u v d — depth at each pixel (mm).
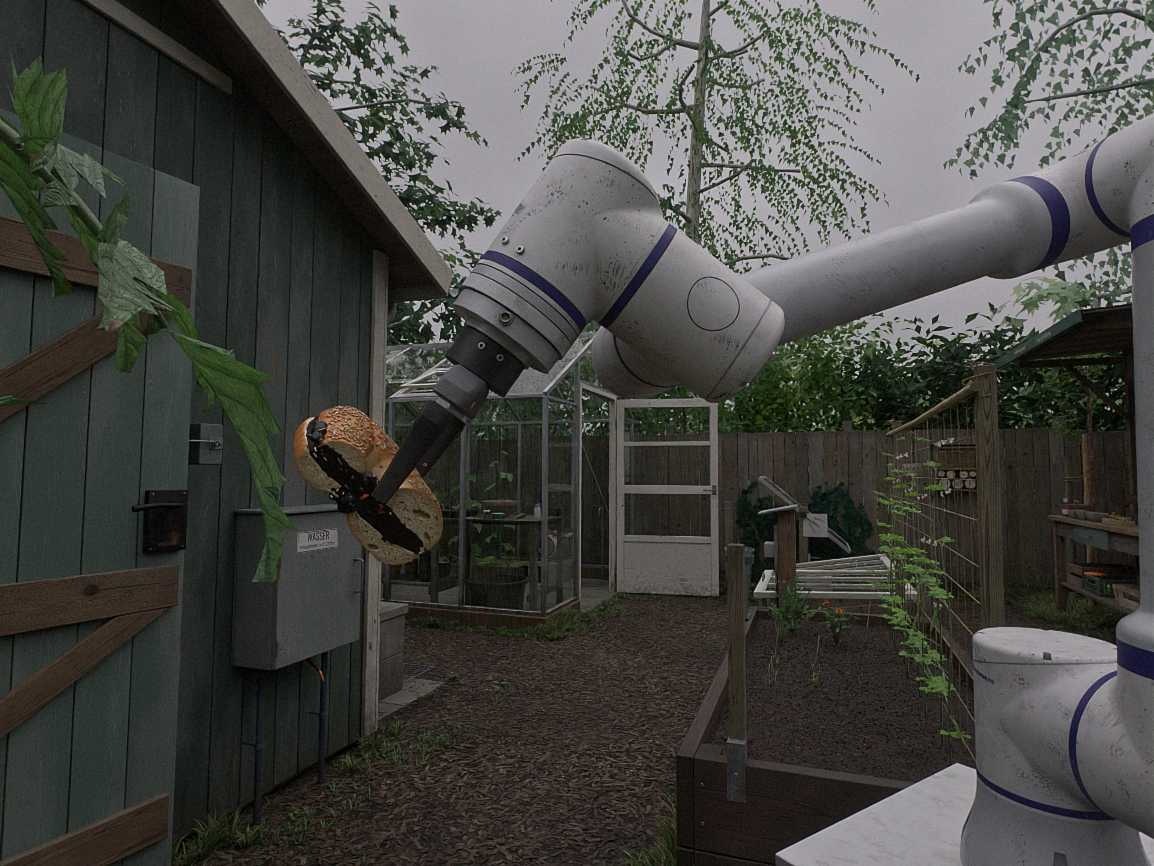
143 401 1728
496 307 489
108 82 1827
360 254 2837
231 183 2213
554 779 2489
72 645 1564
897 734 1909
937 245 709
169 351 1786
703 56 10847
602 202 497
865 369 7228
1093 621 5225
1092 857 719
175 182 1812
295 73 2207
